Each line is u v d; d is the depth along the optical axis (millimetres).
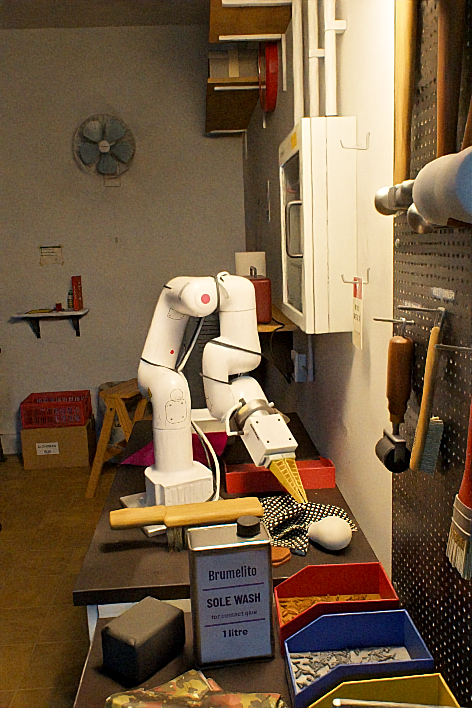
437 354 702
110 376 4314
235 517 1153
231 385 1328
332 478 1406
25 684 2061
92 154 3791
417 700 695
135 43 3950
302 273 1226
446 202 469
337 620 810
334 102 1223
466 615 680
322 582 937
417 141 760
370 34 1041
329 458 1587
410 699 694
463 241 641
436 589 770
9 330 4224
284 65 1996
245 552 808
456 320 668
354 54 1150
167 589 1037
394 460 812
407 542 877
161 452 1273
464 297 645
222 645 825
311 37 1369
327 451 1609
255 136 3139
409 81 740
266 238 2851
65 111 4000
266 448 1227
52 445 4046
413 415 824
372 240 1090
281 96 2137
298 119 1606
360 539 1164
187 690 773
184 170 4100
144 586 1035
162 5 3610
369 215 1102
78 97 3989
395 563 941
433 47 695
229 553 805
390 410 822
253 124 3216
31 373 4283
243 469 1533
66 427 4031
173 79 3999
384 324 1042
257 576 816
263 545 811
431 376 707
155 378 1275
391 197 769
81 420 4031
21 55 3929
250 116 3288
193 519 1140
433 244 724
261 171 2928
